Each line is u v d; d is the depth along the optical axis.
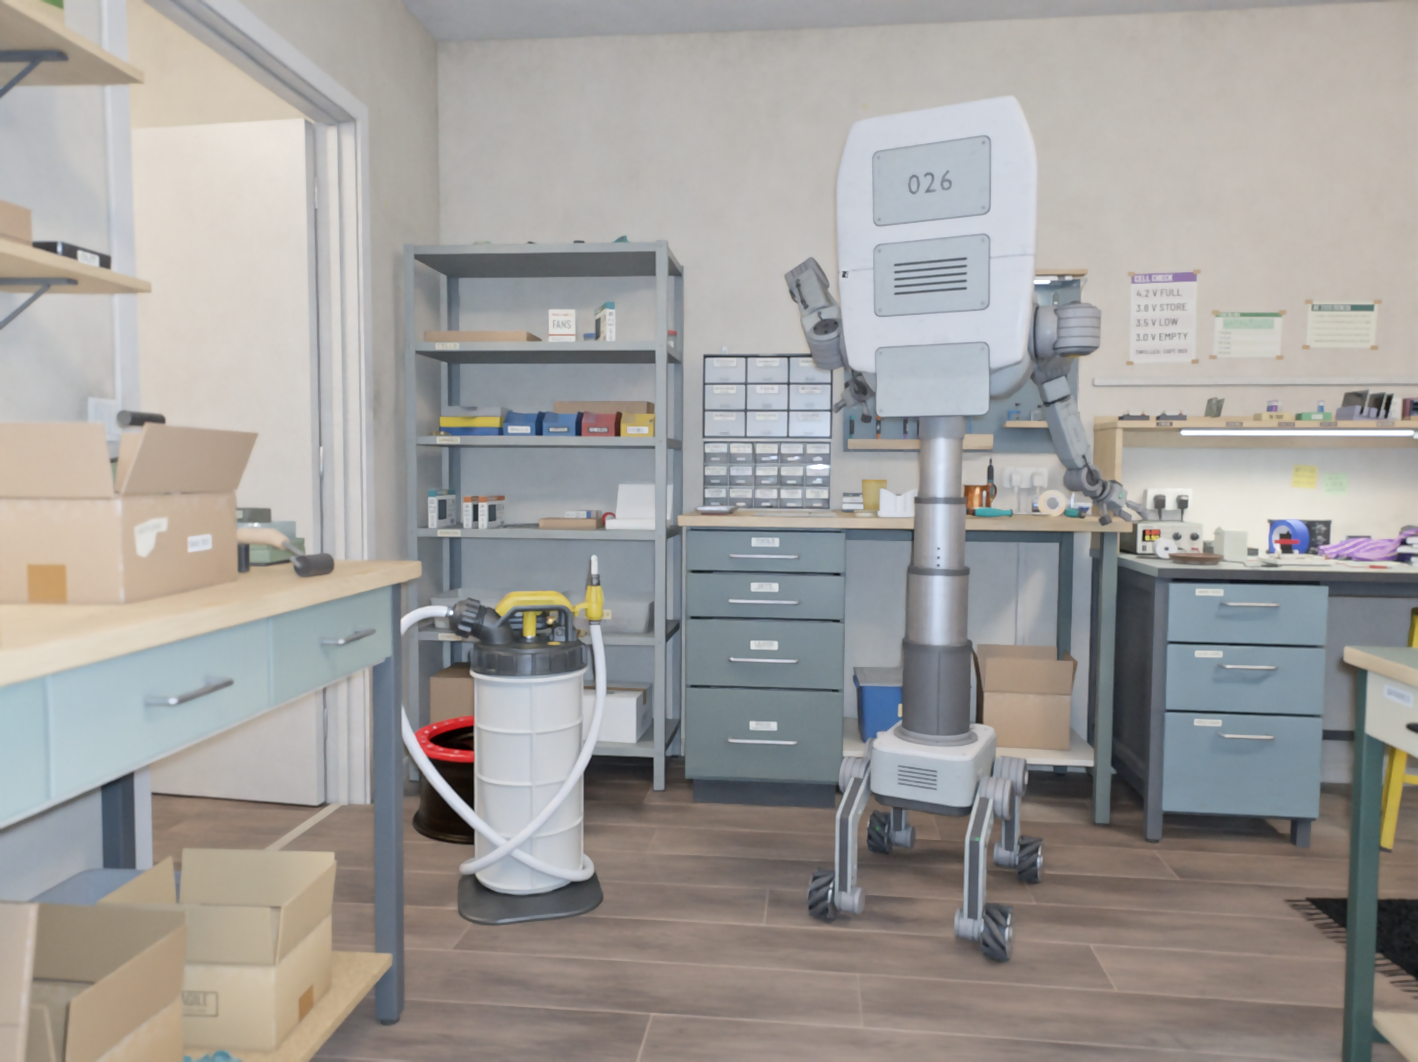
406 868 2.530
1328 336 3.245
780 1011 1.874
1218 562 2.755
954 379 2.177
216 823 2.846
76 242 1.821
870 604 3.451
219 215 2.926
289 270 2.890
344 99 2.795
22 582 1.208
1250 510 3.303
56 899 1.688
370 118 2.985
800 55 3.363
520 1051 1.741
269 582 1.460
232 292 2.932
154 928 1.378
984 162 2.074
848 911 2.214
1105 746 2.849
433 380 3.491
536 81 3.460
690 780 3.261
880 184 2.178
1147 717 2.752
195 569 1.361
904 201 2.161
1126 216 3.287
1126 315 3.306
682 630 3.525
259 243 2.904
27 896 1.733
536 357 3.294
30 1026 1.145
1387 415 3.033
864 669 3.246
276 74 2.550
